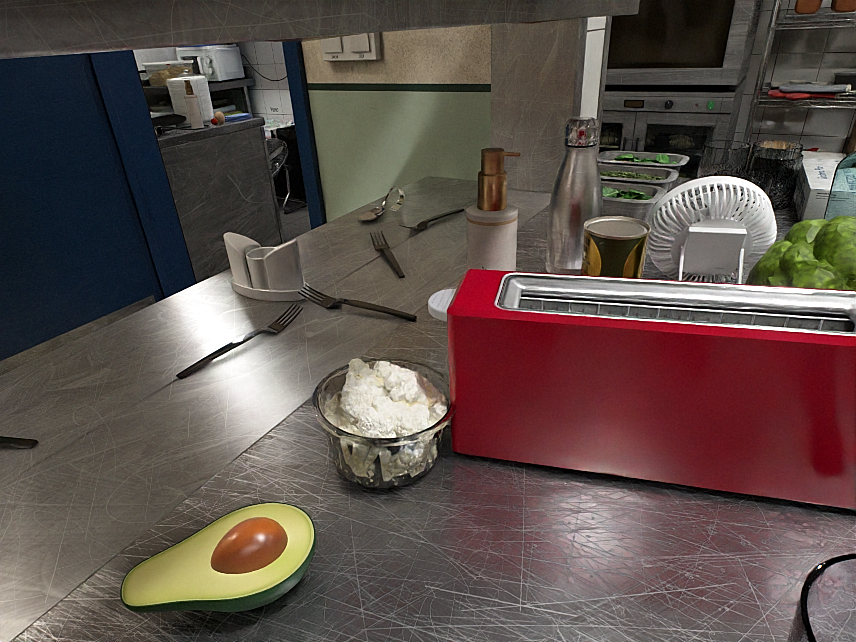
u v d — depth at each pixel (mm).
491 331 391
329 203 1621
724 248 654
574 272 732
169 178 2375
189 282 2509
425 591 353
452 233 949
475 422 434
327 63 1413
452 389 426
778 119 2935
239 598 317
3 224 1803
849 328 381
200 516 418
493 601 344
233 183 2673
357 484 439
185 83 2411
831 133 2845
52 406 555
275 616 343
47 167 1874
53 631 342
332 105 1462
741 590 342
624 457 414
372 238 917
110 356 637
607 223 605
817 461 374
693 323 356
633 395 386
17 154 1793
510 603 343
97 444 499
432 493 426
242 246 741
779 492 393
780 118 2929
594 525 392
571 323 372
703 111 2431
